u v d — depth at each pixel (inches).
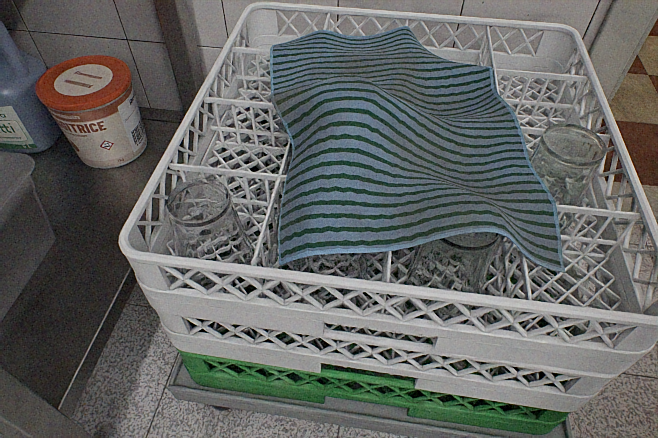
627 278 18.50
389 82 23.47
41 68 33.23
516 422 22.66
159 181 18.90
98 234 29.82
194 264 16.03
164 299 18.12
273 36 30.18
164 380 31.66
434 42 28.96
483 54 27.94
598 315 14.88
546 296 18.92
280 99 18.91
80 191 32.25
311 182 17.15
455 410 22.61
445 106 23.94
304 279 15.70
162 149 35.14
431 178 18.23
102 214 30.91
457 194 16.83
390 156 18.28
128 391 31.15
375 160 17.76
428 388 20.89
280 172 19.38
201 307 18.18
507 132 21.08
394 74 24.03
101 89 30.13
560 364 17.52
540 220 17.96
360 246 16.08
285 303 17.22
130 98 31.67
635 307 17.74
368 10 28.05
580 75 25.45
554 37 27.68
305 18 28.98
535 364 17.86
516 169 19.49
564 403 19.81
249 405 24.68
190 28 32.06
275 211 26.94
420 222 16.20
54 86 30.29
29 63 32.79
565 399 19.50
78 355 24.56
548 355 17.13
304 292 16.47
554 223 17.98
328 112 17.69
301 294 16.56
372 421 23.69
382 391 24.99
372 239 16.21
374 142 17.85
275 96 19.07
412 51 25.51
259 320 18.31
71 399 23.69
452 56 29.47
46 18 34.79
